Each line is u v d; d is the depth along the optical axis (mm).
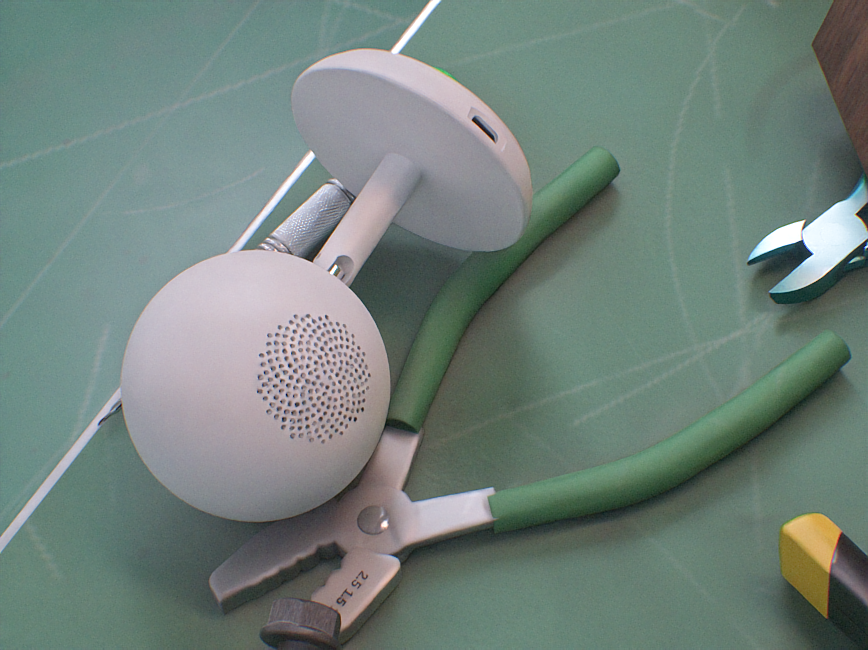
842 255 583
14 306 1637
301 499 528
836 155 615
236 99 1739
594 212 609
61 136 1730
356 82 551
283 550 545
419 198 582
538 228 595
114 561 556
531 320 590
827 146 617
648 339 583
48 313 1631
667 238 602
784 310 586
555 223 598
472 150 548
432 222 590
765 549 545
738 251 598
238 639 541
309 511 551
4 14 1811
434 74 547
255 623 543
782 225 602
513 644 535
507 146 549
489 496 549
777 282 591
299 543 546
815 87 629
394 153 568
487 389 578
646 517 553
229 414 512
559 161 620
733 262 596
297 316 518
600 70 638
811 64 634
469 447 568
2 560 558
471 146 547
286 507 530
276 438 514
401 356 586
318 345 517
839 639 530
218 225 1667
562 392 576
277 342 514
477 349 585
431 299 596
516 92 636
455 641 537
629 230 604
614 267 598
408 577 548
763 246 587
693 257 598
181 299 524
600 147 607
